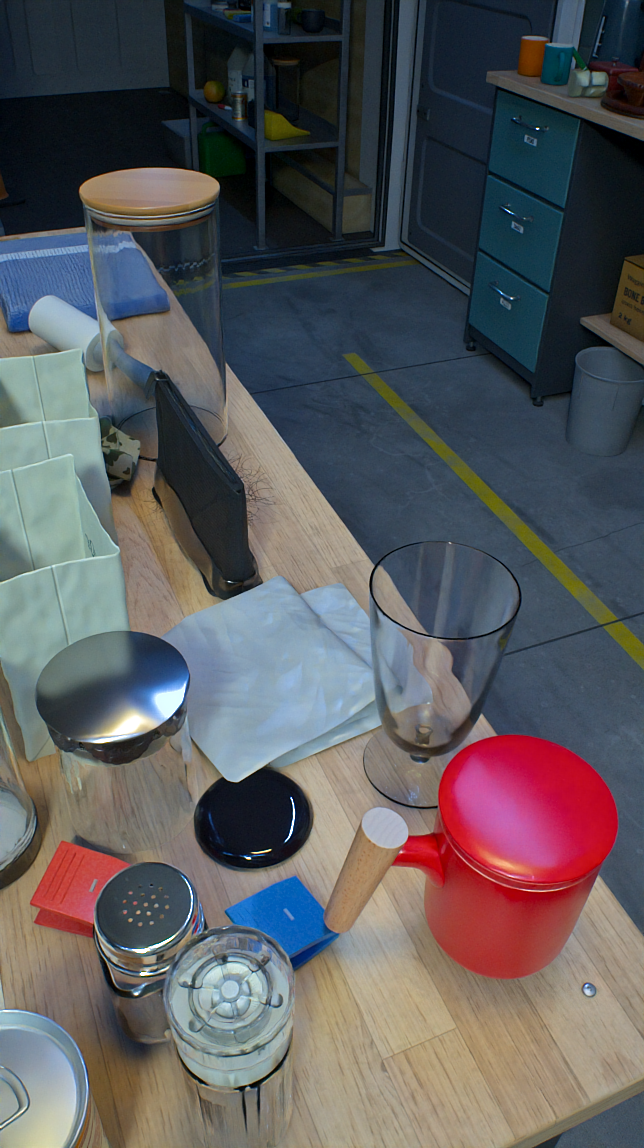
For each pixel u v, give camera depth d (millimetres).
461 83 3116
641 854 1528
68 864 504
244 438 917
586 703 1803
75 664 510
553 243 2474
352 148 4002
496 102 2561
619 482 2446
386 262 3722
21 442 642
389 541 2211
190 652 648
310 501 831
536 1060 447
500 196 2653
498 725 1753
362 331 3174
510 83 2432
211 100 4169
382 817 434
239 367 2931
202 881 523
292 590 699
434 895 462
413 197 3597
